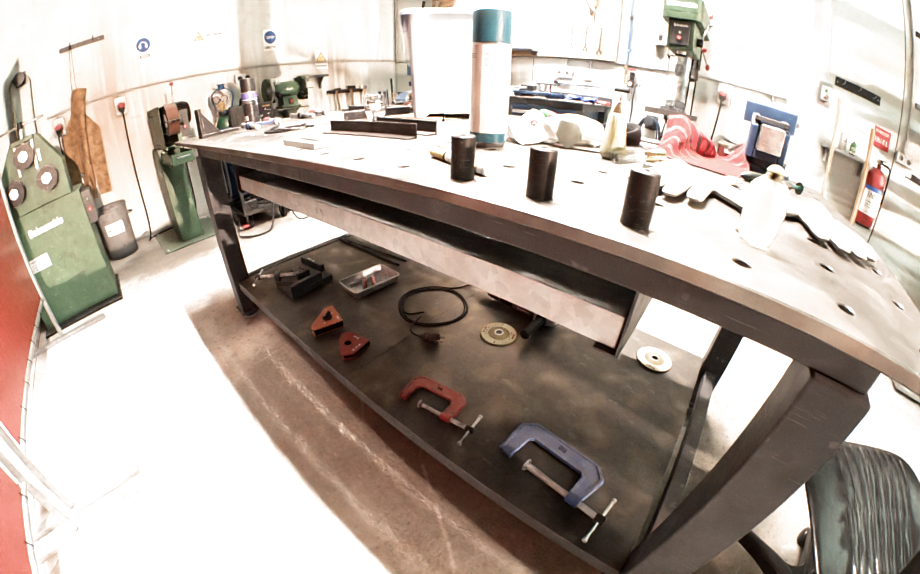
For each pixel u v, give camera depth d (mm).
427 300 1373
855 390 214
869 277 250
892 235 1433
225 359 1357
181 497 845
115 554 642
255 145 724
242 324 1558
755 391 1223
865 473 413
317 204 826
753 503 319
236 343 1444
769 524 763
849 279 239
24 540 356
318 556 771
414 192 394
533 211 311
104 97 1777
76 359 1271
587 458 795
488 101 544
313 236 2402
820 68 1379
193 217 2378
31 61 1104
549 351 1139
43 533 578
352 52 3313
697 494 425
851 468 431
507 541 826
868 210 1450
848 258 288
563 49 2549
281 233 2464
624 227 290
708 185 397
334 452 1039
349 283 1456
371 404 976
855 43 1067
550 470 787
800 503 791
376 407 961
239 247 1427
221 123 2457
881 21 779
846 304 199
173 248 2287
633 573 520
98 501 757
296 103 2856
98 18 1398
